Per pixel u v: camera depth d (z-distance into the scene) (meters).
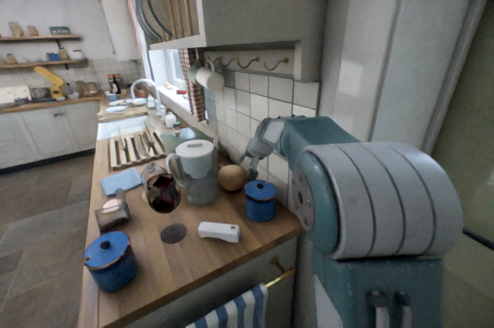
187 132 1.000
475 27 0.430
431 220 0.137
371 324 0.150
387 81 0.381
